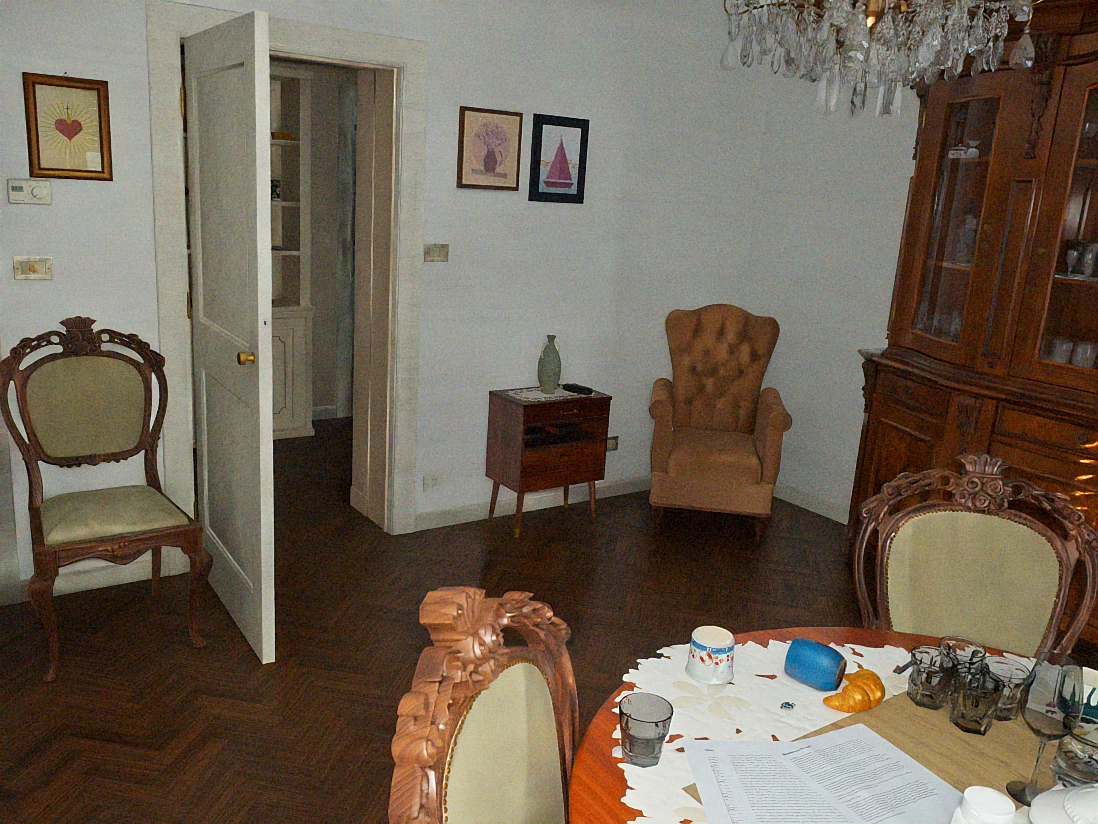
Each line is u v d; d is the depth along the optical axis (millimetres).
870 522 2265
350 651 3268
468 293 4279
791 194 4994
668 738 1509
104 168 3287
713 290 5183
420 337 4189
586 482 4546
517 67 4150
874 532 4282
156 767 2579
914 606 2237
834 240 4795
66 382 3249
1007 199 3562
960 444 3727
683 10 4606
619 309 4823
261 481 2975
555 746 1490
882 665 1794
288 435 5772
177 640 3266
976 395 3656
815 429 5005
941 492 3823
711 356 4882
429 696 1168
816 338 4945
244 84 2767
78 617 3382
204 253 3356
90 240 3328
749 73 4957
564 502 4848
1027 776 1468
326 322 6134
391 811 1081
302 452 5508
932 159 3981
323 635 3368
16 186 3136
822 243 4858
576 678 3188
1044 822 1131
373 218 4190
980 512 2229
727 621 3687
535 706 1429
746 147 5071
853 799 1380
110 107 3265
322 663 3177
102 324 3416
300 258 5594
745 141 5057
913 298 4113
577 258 4590
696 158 4883
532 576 3988
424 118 3933
